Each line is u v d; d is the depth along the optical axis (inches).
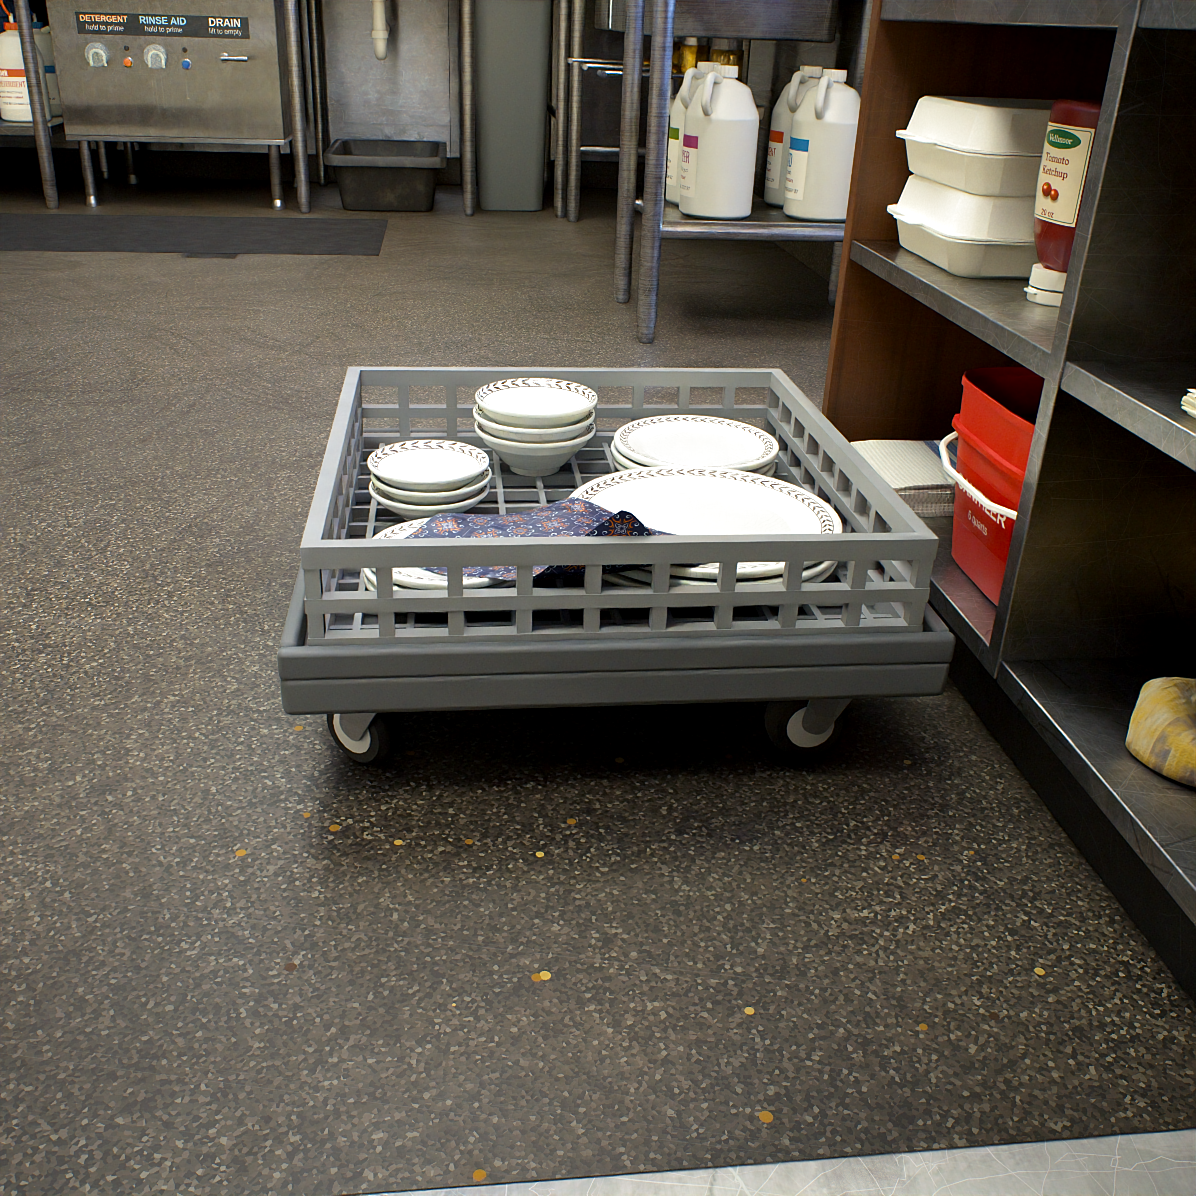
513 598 36.20
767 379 54.05
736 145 90.21
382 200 150.01
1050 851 37.89
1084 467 36.60
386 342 92.13
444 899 34.82
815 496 44.39
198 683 45.27
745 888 35.75
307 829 37.52
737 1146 27.52
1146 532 37.91
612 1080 29.11
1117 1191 16.08
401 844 37.03
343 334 93.89
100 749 41.06
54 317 95.59
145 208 146.61
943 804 39.99
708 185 91.50
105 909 33.88
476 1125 27.78
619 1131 27.78
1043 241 41.56
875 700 45.99
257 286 108.59
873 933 34.17
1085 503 37.18
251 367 84.51
